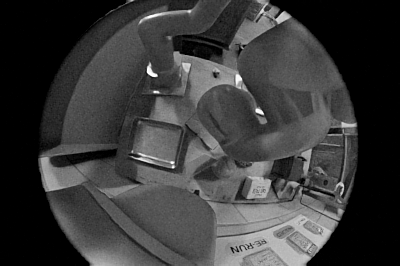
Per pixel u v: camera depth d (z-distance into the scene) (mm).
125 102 546
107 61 212
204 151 372
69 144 163
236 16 383
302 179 312
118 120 538
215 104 110
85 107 222
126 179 349
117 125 543
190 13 65
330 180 148
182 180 365
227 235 204
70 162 166
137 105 334
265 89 58
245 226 250
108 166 366
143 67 542
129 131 334
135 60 411
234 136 119
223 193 387
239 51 1345
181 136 352
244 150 111
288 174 299
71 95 108
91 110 270
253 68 55
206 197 379
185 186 367
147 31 88
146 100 338
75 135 198
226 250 133
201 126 368
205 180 376
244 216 319
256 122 115
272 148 78
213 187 381
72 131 173
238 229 234
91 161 303
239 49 1291
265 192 362
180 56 263
